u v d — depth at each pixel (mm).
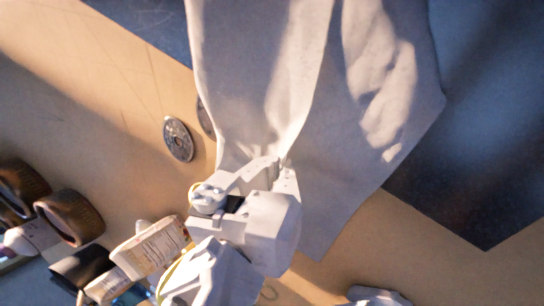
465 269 195
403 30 97
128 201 343
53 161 358
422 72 103
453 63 106
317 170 181
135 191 319
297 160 184
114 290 466
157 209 325
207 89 153
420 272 215
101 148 290
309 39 113
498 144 117
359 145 137
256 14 116
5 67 267
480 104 111
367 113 123
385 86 111
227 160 211
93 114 258
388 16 96
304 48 116
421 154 133
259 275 117
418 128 118
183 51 151
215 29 125
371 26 100
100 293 450
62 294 2887
